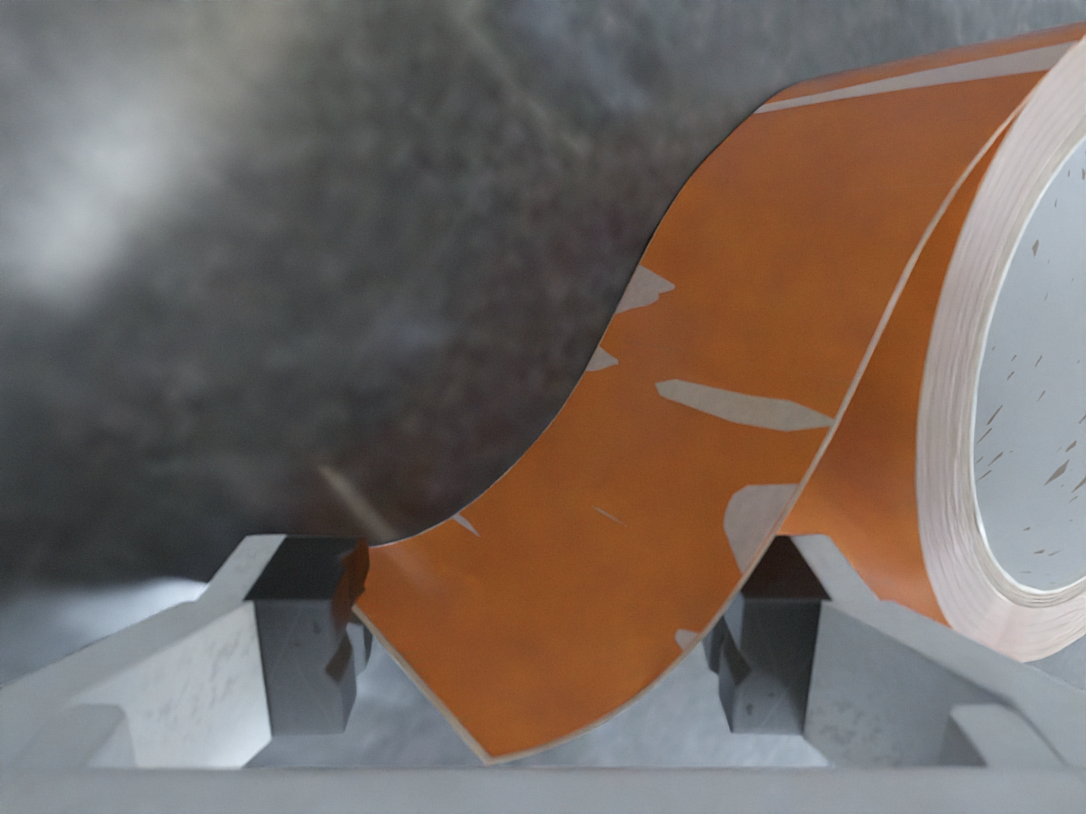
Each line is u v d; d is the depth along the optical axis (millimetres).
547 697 76
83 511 92
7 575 89
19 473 88
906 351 91
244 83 92
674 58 124
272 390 101
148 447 94
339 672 83
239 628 76
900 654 70
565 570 96
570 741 142
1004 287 163
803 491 112
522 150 113
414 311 109
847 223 94
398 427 111
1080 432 148
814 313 91
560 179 117
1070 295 152
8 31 79
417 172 105
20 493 88
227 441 99
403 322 108
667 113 125
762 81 135
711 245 114
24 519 89
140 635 71
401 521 115
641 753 153
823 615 77
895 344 92
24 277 84
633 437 107
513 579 98
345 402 106
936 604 103
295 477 105
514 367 120
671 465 98
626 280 128
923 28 154
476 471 120
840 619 75
